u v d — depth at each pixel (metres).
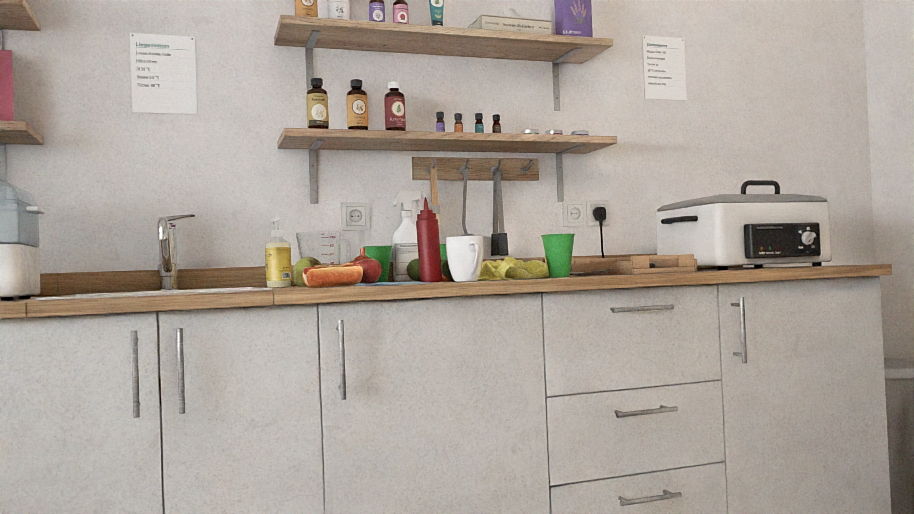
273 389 1.544
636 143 2.504
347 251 2.181
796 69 2.730
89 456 1.431
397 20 2.106
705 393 1.882
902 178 2.702
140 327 1.467
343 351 1.550
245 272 2.071
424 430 1.645
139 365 1.464
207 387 1.503
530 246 2.369
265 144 2.116
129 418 1.456
